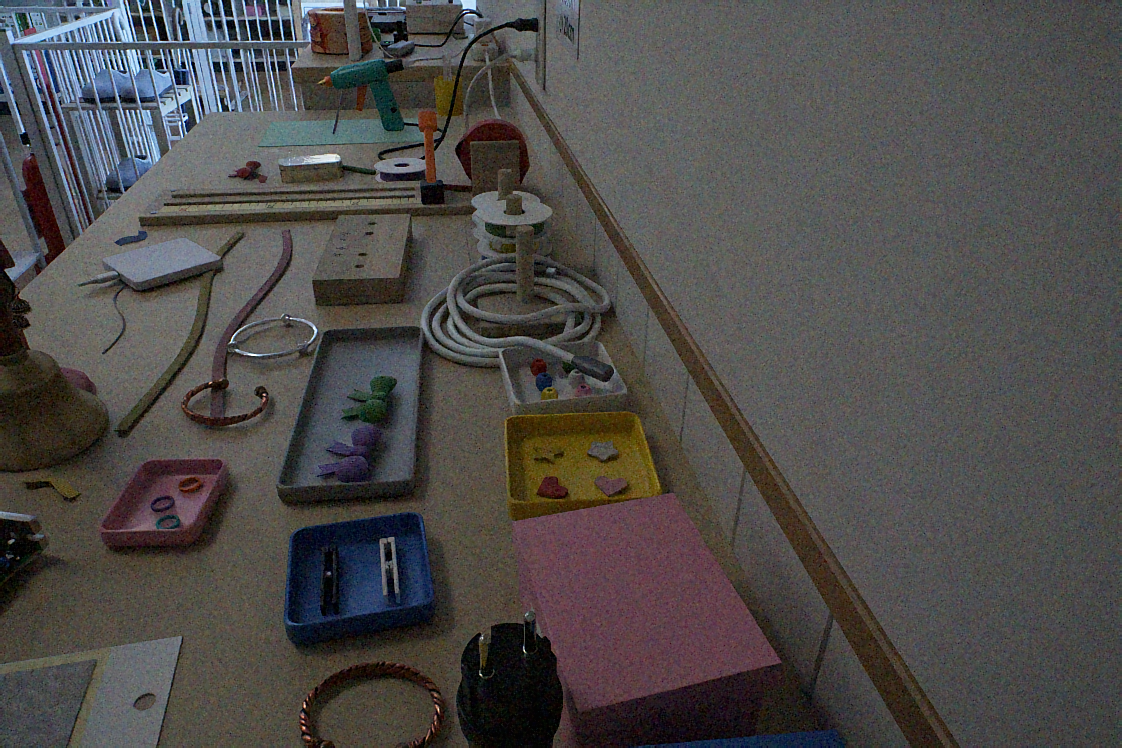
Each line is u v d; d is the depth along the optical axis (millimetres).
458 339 659
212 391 588
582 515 399
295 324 693
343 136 1274
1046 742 218
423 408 578
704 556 374
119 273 761
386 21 1864
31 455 507
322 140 1249
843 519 325
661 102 540
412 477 487
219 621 402
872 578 305
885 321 284
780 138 359
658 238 571
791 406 367
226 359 637
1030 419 216
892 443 285
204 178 1068
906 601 283
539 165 1147
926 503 267
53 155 2273
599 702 304
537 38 1073
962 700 254
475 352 636
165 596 416
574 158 878
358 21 1563
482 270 751
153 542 444
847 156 302
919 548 272
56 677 369
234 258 823
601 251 766
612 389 597
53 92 2194
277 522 468
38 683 366
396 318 706
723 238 440
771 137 369
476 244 835
